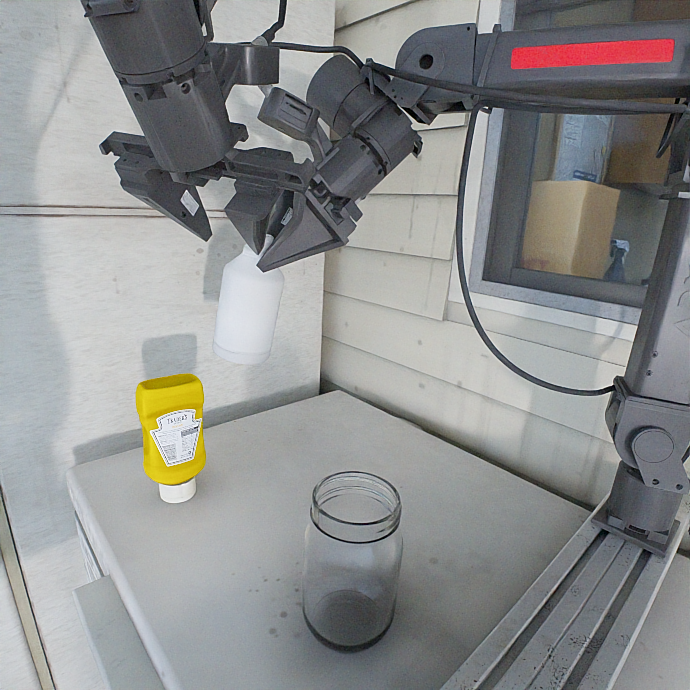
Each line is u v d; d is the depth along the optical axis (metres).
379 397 0.881
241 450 0.622
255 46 0.295
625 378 0.419
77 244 0.572
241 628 0.353
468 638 0.354
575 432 0.604
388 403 0.864
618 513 0.426
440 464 0.614
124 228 0.606
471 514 0.511
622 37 0.323
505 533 0.481
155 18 0.212
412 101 0.384
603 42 0.329
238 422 0.703
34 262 0.544
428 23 0.666
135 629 0.356
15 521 0.602
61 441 0.620
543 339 0.623
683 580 0.417
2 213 0.511
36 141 0.511
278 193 0.306
